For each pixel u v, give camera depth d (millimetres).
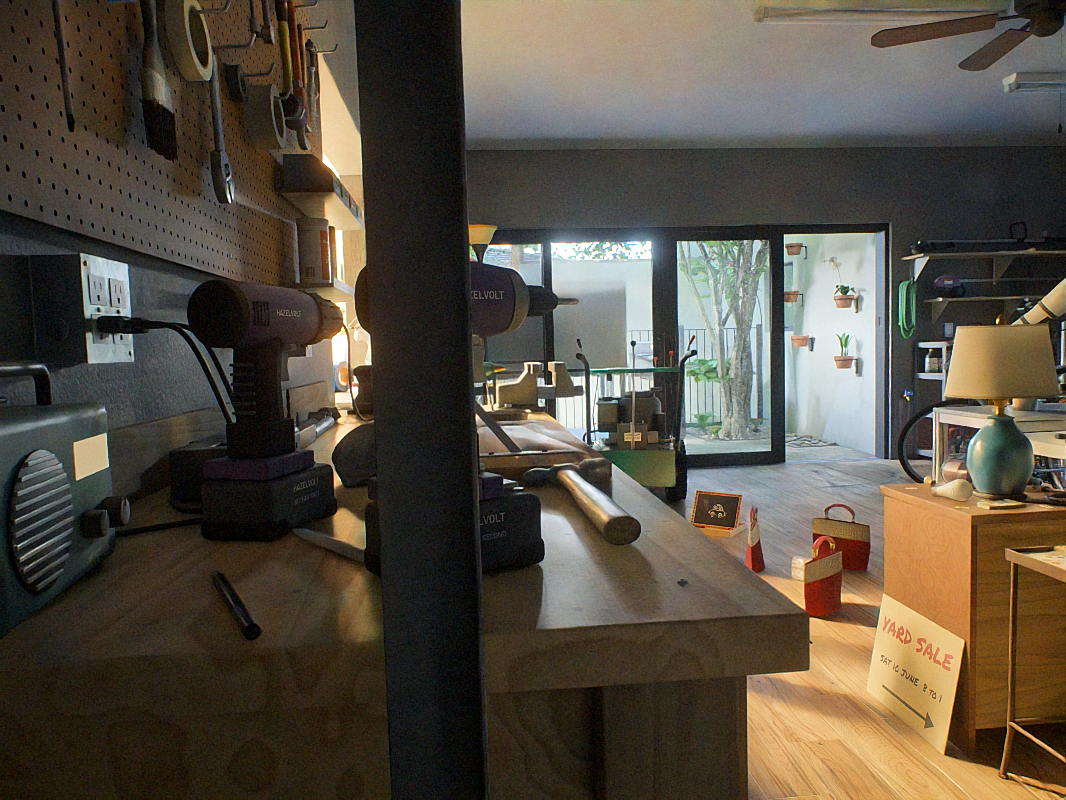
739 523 4423
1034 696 1969
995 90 5051
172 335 1113
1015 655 1829
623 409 5011
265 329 710
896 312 6586
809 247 8126
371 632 469
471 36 3912
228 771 505
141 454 941
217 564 633
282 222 1725
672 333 6451
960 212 6579
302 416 1883
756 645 477
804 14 3572
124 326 779
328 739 510
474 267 580
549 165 6221
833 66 4509
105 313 798
